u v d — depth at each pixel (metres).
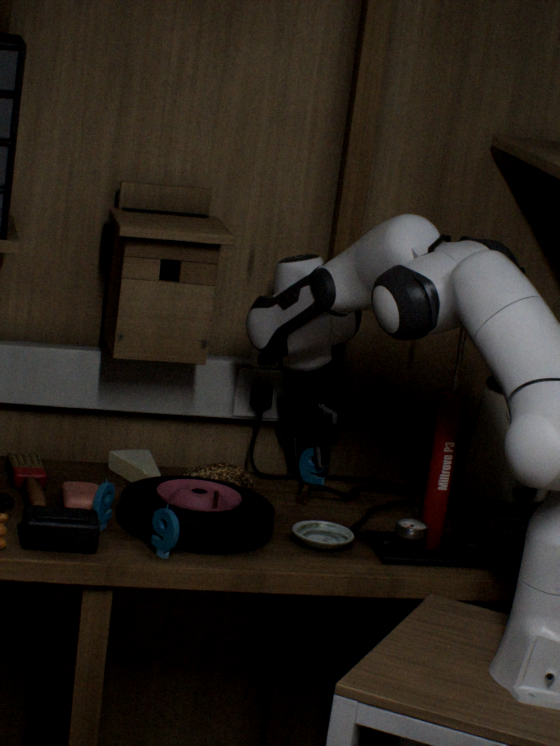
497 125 2.975
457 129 2.963
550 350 2.219
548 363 2.205
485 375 3.097
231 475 2.865
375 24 2.845
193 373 2.946
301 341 2.721
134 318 2.748
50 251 2.880
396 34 2.896
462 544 2.751
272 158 2.912
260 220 2.937
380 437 3.089
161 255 2.729
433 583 2.625
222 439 3.030
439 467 2.678
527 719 2.172
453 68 2.932
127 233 2.678
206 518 2.622
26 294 2.891
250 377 2.959
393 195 2.972
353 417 3.068
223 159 2.896
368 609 3.178
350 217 2.927
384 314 2.368
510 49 2.943
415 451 3.110
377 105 2.883
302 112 2.901
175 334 2.769
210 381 2.956
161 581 2.535
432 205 2.991
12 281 2.880
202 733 3.180
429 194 2.985
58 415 2.959
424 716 2.169
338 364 2.994
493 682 2.271
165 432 3.006
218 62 2.850
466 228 3.015
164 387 2.943
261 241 2.948
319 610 3.158
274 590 2.575
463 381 3.092
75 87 2.813
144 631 3.100
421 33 2.904
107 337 2.839
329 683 3.204
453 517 2.910
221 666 3.150
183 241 2.730
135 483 2.732
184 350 2.779
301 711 3.208
